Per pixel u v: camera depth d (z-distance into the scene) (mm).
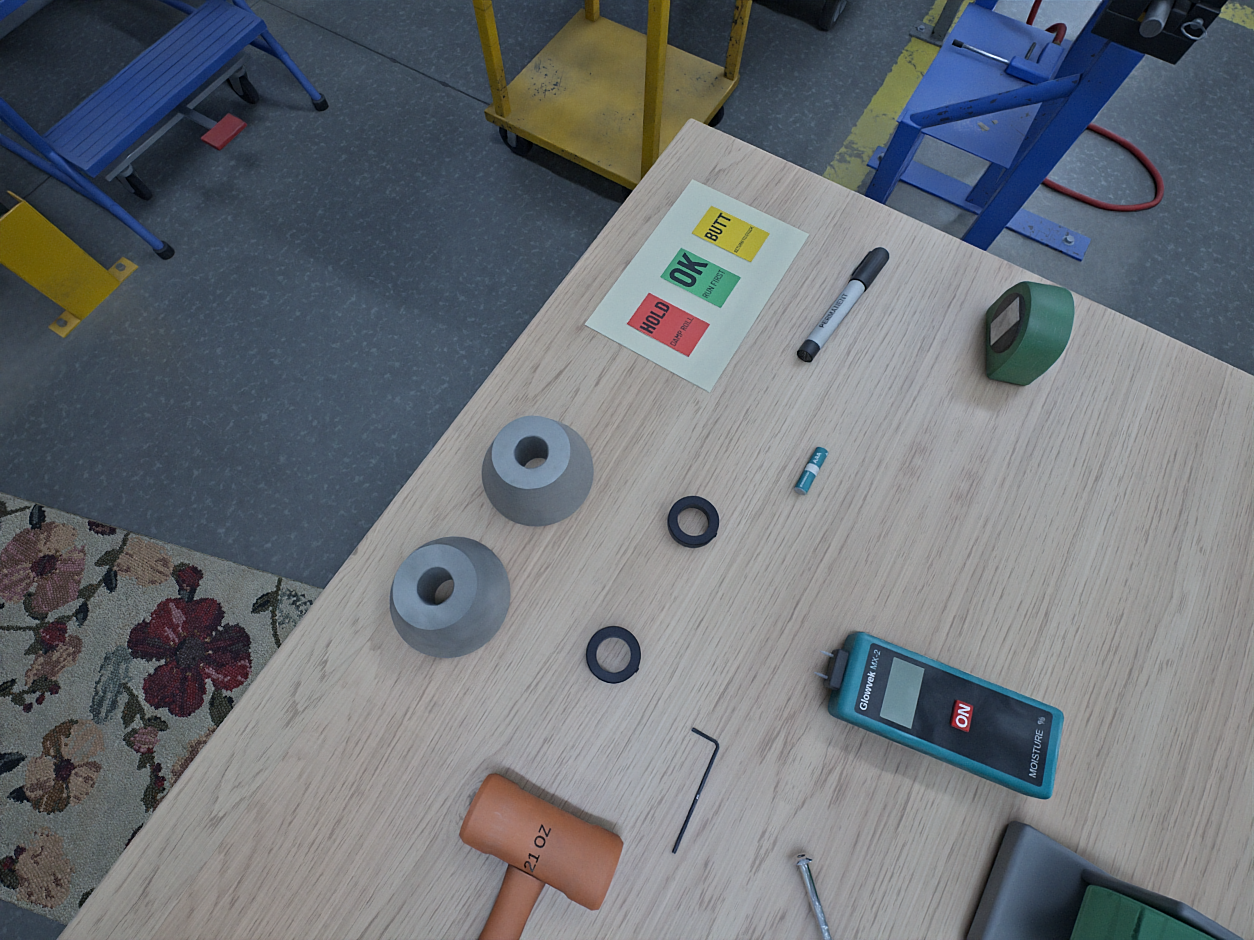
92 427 1498
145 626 1323
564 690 477
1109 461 539
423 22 1986
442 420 1497
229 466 1460
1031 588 501
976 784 452
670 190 646
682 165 658
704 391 565
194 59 1579
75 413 1512
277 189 1750
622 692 477
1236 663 479
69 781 1219
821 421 554
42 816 1197
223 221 1713
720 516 524
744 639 490
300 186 1753
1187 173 1748
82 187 1512
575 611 498
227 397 1523
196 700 1272
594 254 619
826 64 1905
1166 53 867
